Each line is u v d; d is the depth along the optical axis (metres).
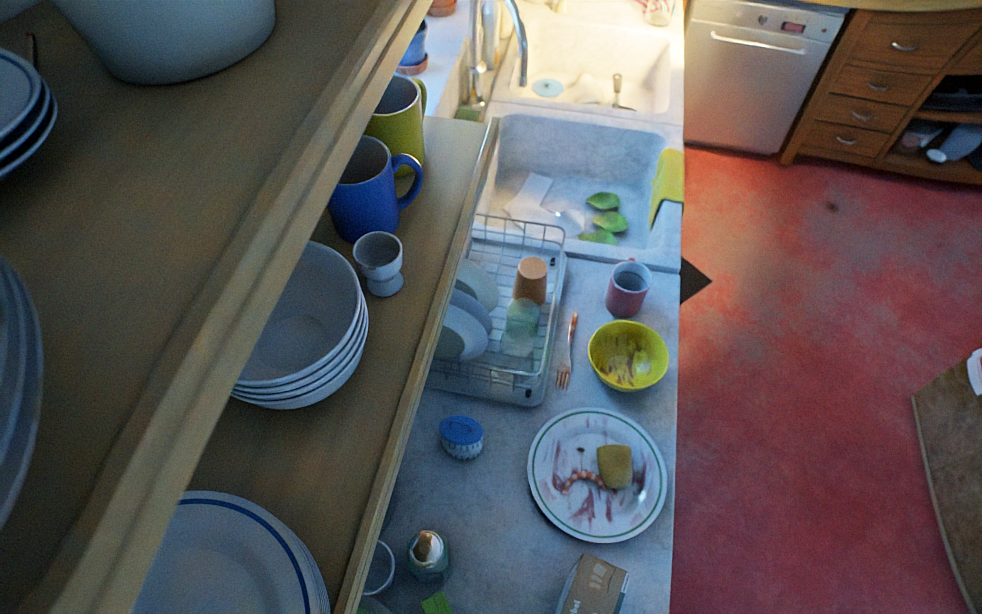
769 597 1.673
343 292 0.519
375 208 0.597
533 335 1.111
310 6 0.327
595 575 0.752
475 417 1.041
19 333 0.144
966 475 1.707
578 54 1.852
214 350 0.193
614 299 1.123
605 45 1.808
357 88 0.273
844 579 1.694
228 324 0.198
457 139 0.746
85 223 0.230
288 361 0.511
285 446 0.510
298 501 0.483
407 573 0.893
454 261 0.616
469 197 0.669
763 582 1.698
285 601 0.394
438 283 0.599
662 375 1.013
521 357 1.083
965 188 2.681
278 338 0.525
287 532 0.416
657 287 1.208
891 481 1.867
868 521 1.793
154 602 0.398
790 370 2.113
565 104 1.534
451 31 1.439
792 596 1.672
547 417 1.041
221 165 0.249
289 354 0.515
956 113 2.379
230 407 0.531
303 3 0.329
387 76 0.310
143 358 0.194
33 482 0.169
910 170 2.582
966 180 2.560
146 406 0.171
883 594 1.667
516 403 1.033
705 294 2.309
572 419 1.020
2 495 0.128
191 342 0.184
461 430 0.936
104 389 0.187
